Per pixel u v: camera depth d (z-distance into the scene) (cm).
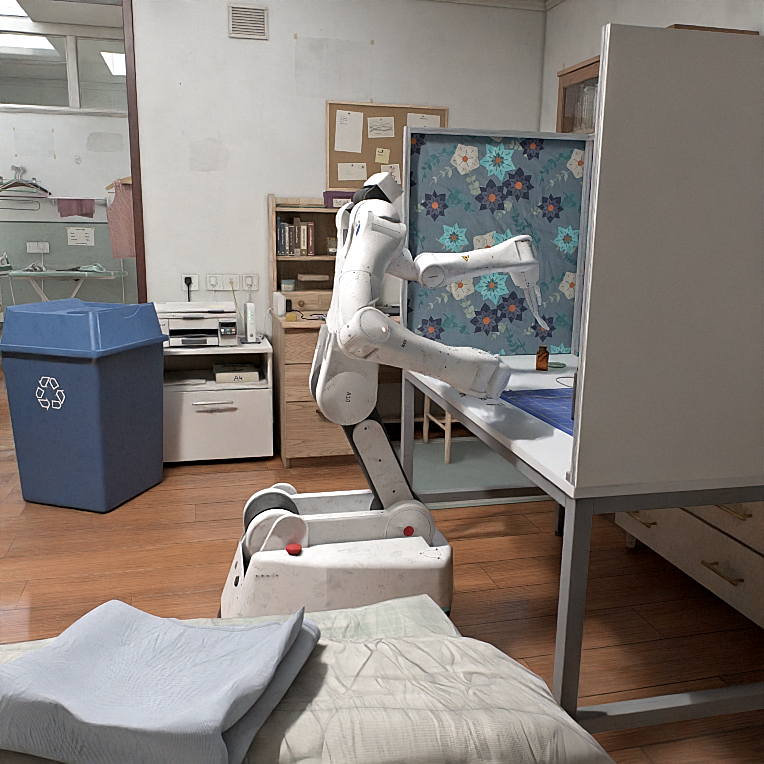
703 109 128.6
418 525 202.8
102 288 638.8
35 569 261.3
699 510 233.3
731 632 227.5
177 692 84.5
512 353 280.2
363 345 155.2
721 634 226.3
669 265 133.4
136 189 382.1
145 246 390.3
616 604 243.4
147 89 375.0
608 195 128.0
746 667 209.4
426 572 187.3
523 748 81.5
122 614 99.7
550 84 414.3
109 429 306.8
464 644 102.0
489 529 301.9
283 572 187.5
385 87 403.2
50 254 623.2
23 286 623.3
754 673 206.7
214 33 377.1
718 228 134.0
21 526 297.6
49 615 231.0
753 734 181.6
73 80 603.0
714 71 127.5
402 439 274.1
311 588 186.3
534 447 163.9
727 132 130.4
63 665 84.5
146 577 256.7
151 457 338.1
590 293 131.1
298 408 365.4
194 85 379.9
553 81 410.7
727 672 206.9
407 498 204.2
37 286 600.9
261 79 387.1
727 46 127.1
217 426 371.0
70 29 594.3
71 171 614.0
